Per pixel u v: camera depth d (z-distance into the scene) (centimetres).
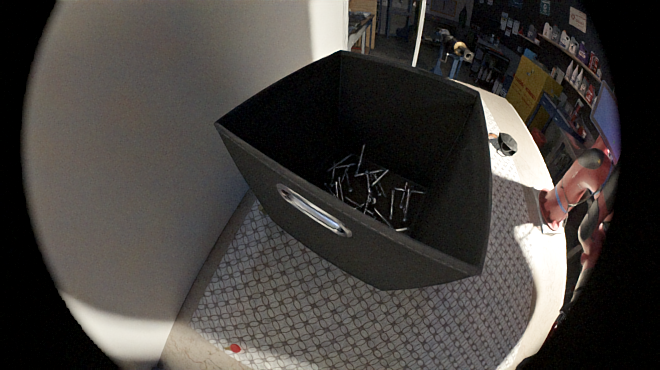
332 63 37.4
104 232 11.5
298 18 53.0
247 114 24.7
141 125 18.5
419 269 12.4
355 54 36.2
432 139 37.3
